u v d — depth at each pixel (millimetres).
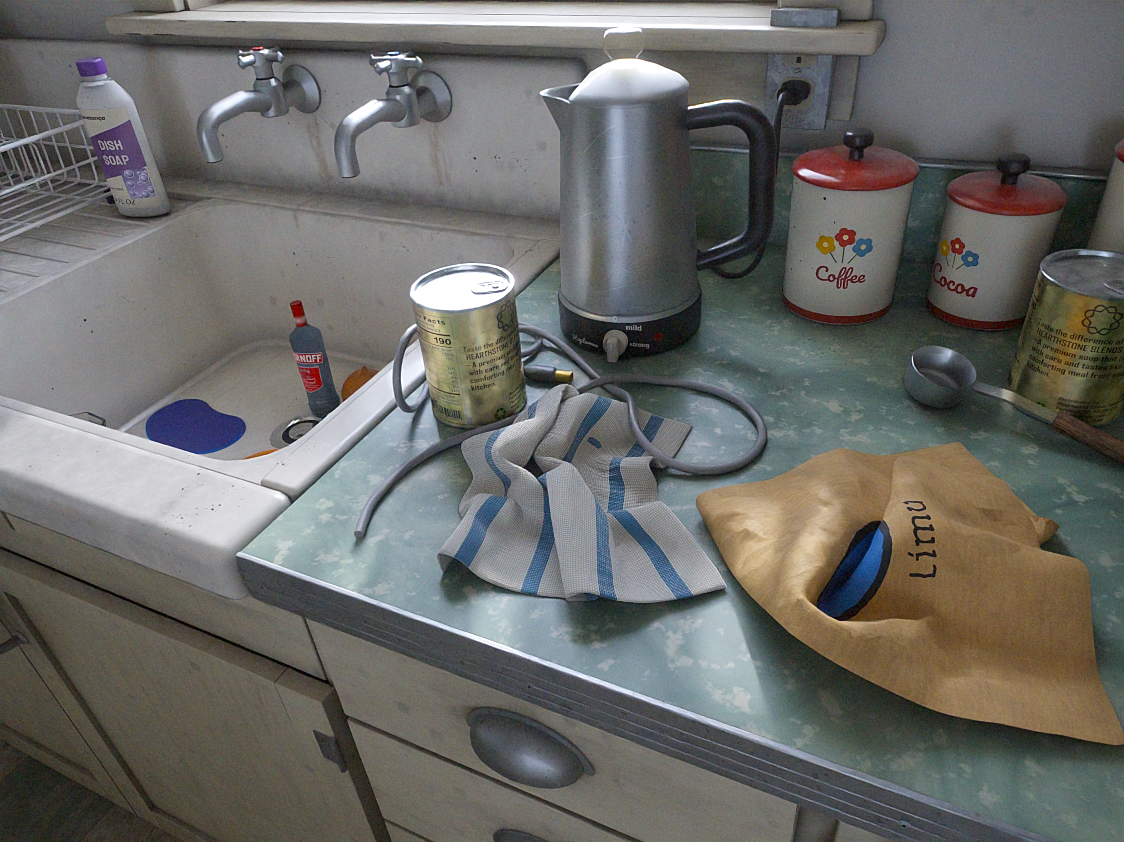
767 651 469
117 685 962
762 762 428
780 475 571
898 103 801
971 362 698
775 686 450
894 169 695
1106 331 569
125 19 1096
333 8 1042
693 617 493
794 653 467
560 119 676
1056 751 408
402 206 1079
